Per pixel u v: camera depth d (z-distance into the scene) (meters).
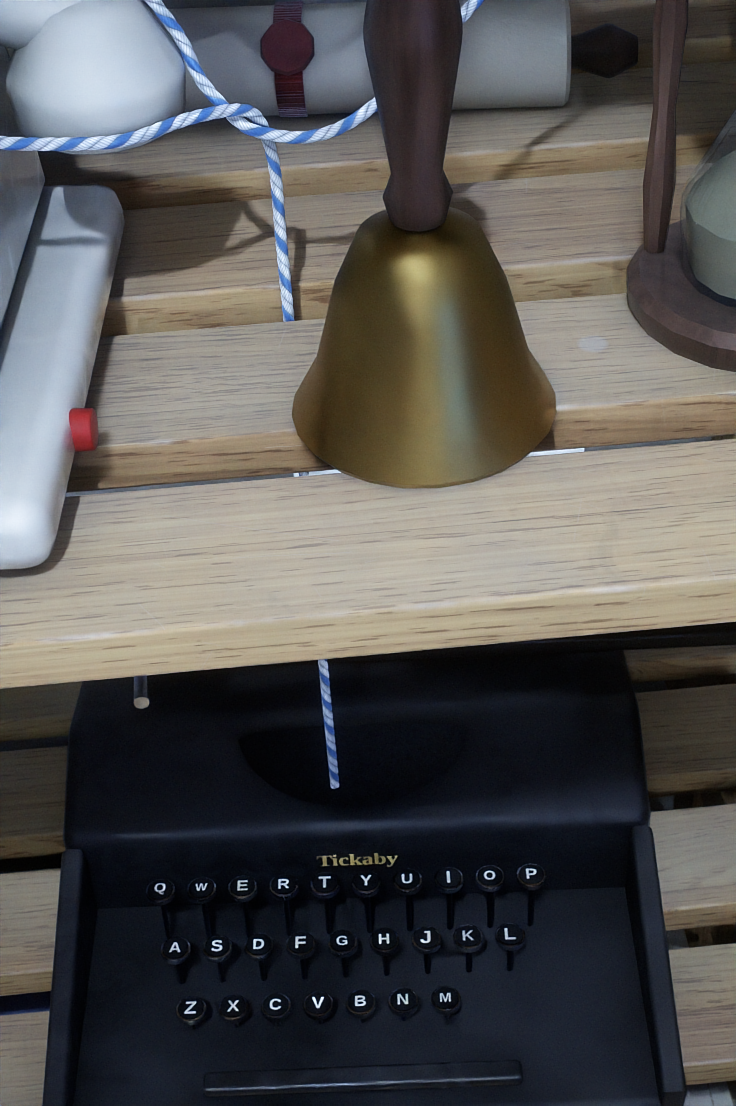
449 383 0.545
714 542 0.531
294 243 0.681
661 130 0.605
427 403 0.547
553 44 0.732
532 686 0.919
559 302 0.640
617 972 0.867
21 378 0.563
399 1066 0.814
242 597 0.521
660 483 0.555
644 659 1.070
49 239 0.631
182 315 0.662
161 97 0.559
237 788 0.888
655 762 1.004
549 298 0.672
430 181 0.527
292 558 0.534
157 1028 0.853
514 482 0.558
